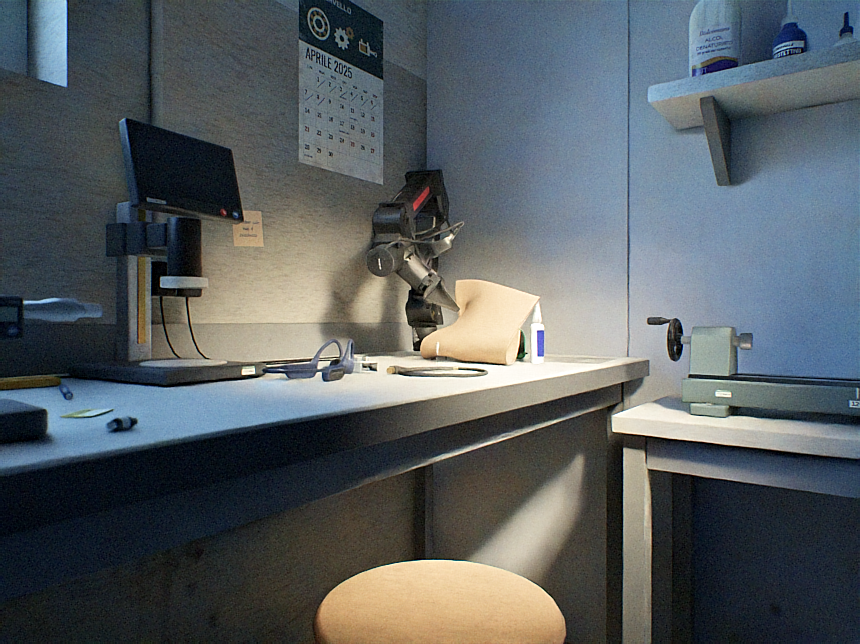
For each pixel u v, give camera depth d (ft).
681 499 4.382
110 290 3.498
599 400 4.228
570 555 5.078
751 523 4.285
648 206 4.696
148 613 3.689
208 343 3.947
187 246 2.896
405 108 5.688
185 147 2.950
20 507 1.220
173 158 2.873
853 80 3.600
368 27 5.247
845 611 3.965
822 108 4.032
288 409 1.981
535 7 5.253
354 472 2.236
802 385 3.289
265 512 1.909
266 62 4.388
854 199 3.931
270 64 4.417
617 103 4.836
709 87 3.756
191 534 1.702
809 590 4.082
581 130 5.012
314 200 4.769
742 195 4.313
